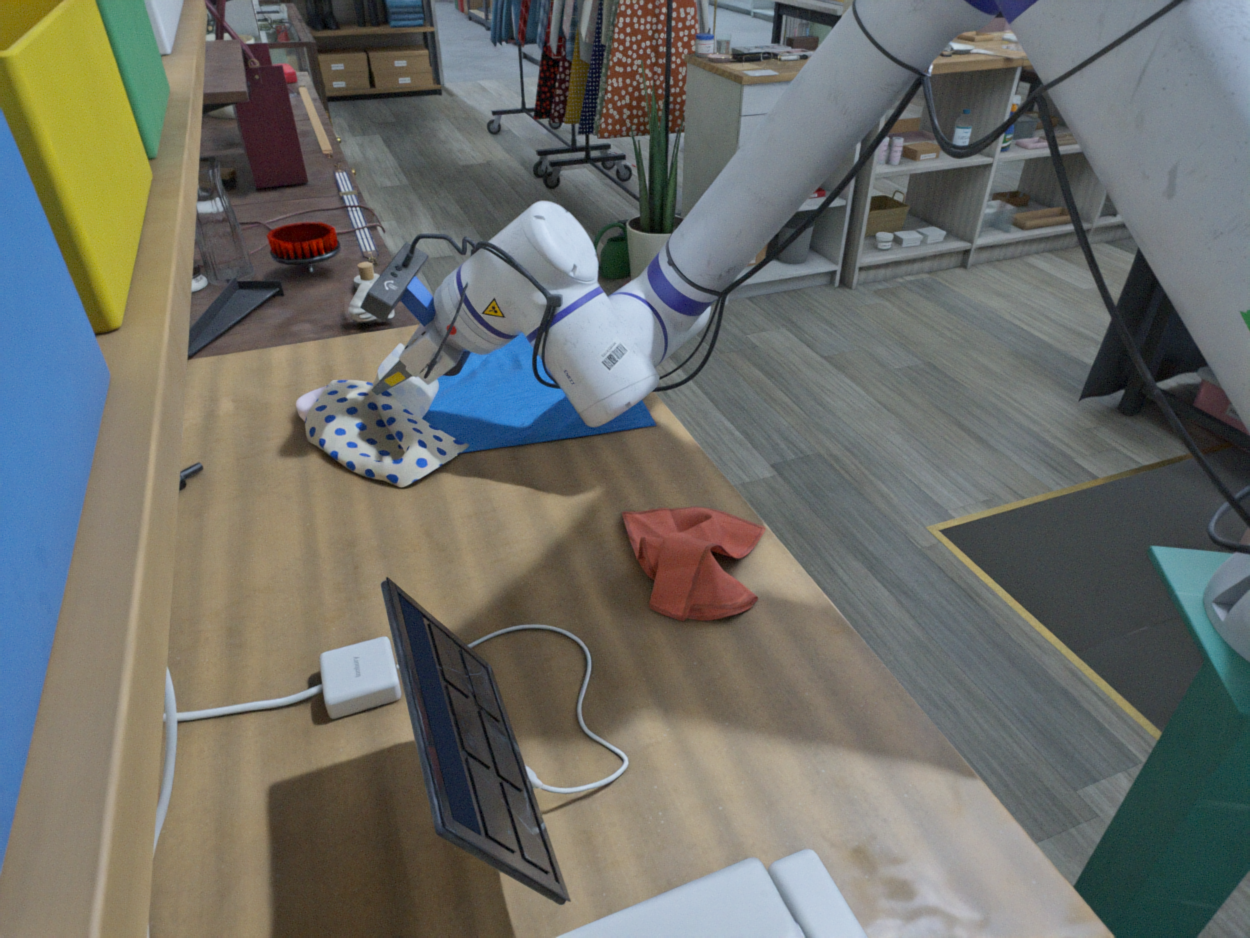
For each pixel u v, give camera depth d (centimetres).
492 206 460.9
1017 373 308.2
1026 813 162.9
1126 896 108.2
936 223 402.0
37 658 14.9
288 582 84.0
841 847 61.4
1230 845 98.1
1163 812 101.3
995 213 419.0
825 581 216.0
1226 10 48.3
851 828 62.6
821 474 255.0
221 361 122.0
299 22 357.4
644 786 65.4
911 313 350.4
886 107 75.7
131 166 35.0
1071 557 224.5
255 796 64.5
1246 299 53.2
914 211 414.4
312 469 100.0
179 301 30.4
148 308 28.2
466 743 52.6
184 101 53.6
